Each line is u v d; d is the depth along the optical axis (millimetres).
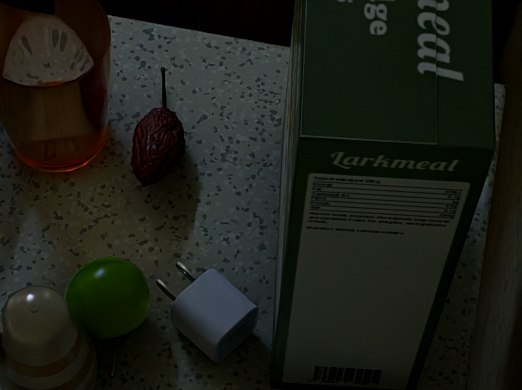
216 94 772
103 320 677
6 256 723
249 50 786
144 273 721
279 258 659
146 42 786
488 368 910
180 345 704
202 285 688
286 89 728
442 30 527
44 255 724
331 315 622
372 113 509
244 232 734
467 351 708
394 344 644
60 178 745
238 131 761
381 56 520
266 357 702
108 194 741
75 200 739
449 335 711
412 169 517
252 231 734
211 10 1271
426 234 557
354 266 583
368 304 612
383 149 507
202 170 750
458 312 717
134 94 770
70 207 737
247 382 696
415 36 524
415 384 681
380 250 570
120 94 770
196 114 765
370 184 528
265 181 748
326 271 588
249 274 723
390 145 505
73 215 735
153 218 736
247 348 704
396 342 642
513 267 876
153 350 702
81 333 651
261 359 702
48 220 733
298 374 678
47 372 640
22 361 635
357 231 558
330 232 560
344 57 519
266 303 716
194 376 696
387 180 525
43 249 725
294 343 649
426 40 524
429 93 513
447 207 539
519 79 1055
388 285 596
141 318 687
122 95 769
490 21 529
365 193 533
